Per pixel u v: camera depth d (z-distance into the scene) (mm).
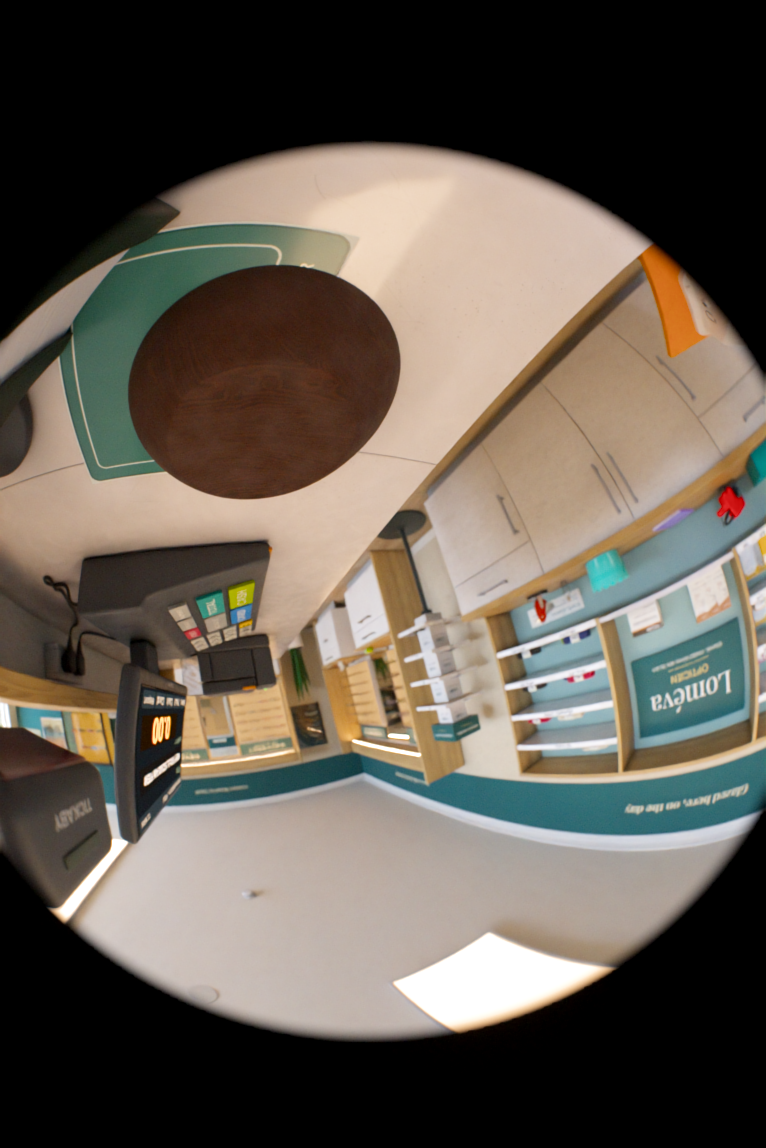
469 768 2201
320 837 2325
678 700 740
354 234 57
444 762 2176
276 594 496
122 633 284
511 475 1246
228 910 946
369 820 2628
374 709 3659
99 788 55
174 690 373
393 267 81
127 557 246
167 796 290
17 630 207
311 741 4262
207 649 659
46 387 55
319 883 1450
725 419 237
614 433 725
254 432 126
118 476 158
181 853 1683
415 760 2497
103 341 60
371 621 2783
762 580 310
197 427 109
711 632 606
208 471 140
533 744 1381
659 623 817
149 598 249
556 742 1250
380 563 2634
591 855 862
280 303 76
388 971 451
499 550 1383
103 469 144
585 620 1321
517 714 1522
